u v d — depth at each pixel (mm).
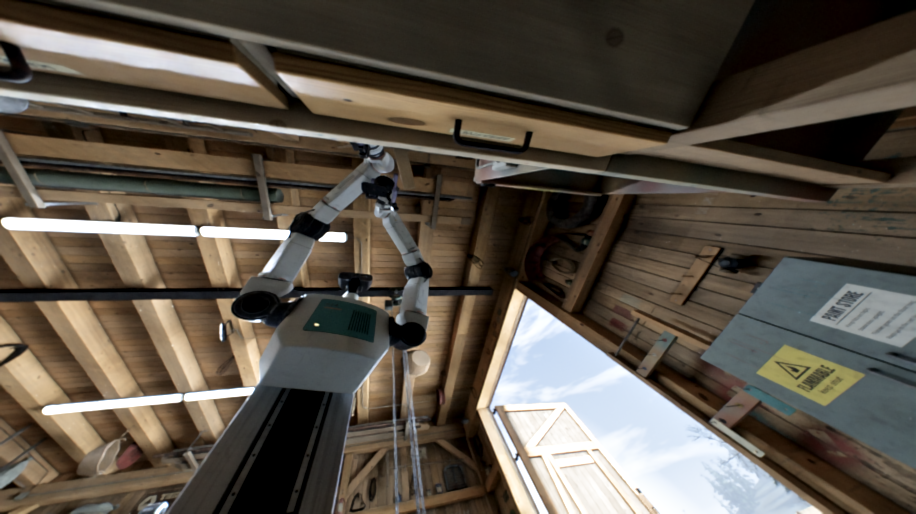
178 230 2494
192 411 3702
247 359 3482
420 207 3122
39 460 3745
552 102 270
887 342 690
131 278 2688
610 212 2070
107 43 194
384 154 733
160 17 182
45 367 3163
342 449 489
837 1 413
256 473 401
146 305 2853
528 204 3183
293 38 199
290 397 551
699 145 386
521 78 246
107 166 1946
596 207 2232
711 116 292
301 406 541
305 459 445
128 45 195
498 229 3630
